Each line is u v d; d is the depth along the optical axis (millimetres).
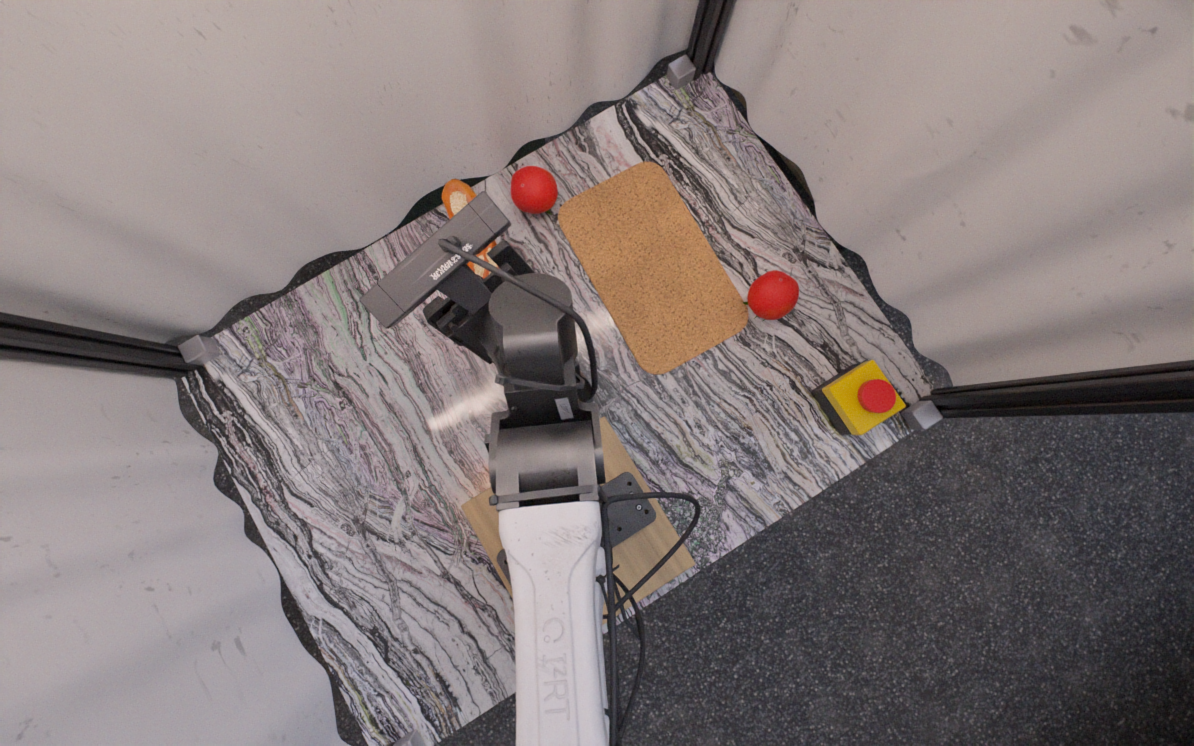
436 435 665
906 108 497
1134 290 402
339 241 669
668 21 665
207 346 663
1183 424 1471
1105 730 1364
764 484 655
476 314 433
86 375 556
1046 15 353
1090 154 381
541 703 272
